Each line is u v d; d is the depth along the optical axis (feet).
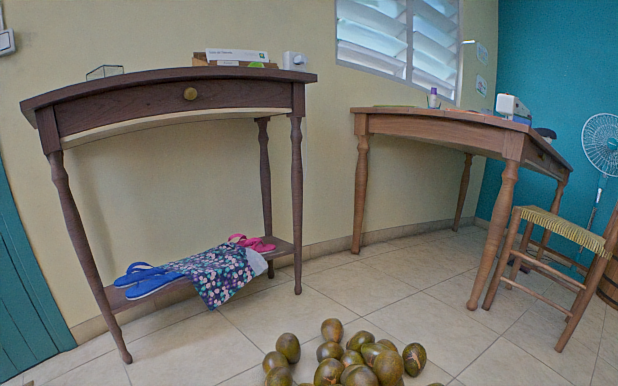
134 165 2.482
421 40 2.887
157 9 1.353
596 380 2.519
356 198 4.181
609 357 2.827
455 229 6.330
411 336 3.125
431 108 2.469
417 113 2.566
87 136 1.564
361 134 3.412
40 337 2.911
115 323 2.608
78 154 2.067
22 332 2.728
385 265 4.551
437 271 4.440
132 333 3.378
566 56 2.141
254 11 1.776
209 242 3.585
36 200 2.081
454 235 6.133
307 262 4.637
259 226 3.850
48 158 1.433
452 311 3.517
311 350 2.987
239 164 3.127
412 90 3.485
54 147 1.391
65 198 1.697
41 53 1.109
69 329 3.090
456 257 4.994
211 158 2.898
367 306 3.588
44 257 2.472
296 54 2.321
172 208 3.036
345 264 4.560
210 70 1.554
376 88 3.215
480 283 3.227
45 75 1.307
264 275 4.314
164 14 1.433
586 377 2.564
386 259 4.748
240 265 3.062
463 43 3.012
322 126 3.309
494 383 2.566
